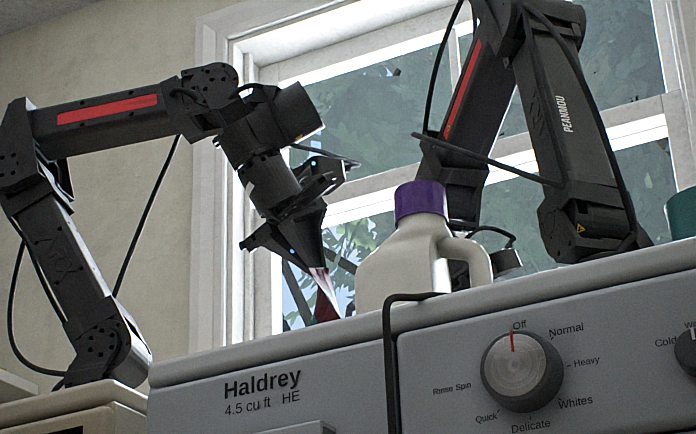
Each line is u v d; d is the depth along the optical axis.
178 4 2.429
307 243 1.460
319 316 1.415
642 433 0.895
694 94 1.851
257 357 1.067
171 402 1.082
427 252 1.337
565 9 1.316
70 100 2.458
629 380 0.908
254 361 1.068
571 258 1.137
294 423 1.019
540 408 0.928
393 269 1.341
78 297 1.419
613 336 0.926
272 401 1.037
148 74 2.391
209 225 2.164
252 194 1.463
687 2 1.915
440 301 1.007
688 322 0.905
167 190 2.254
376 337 1.028
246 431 1.036
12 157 1.508
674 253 0.935
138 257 2.222
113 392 1.127
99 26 2.505
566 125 1.217
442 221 1.386
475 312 0.993
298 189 1.464
